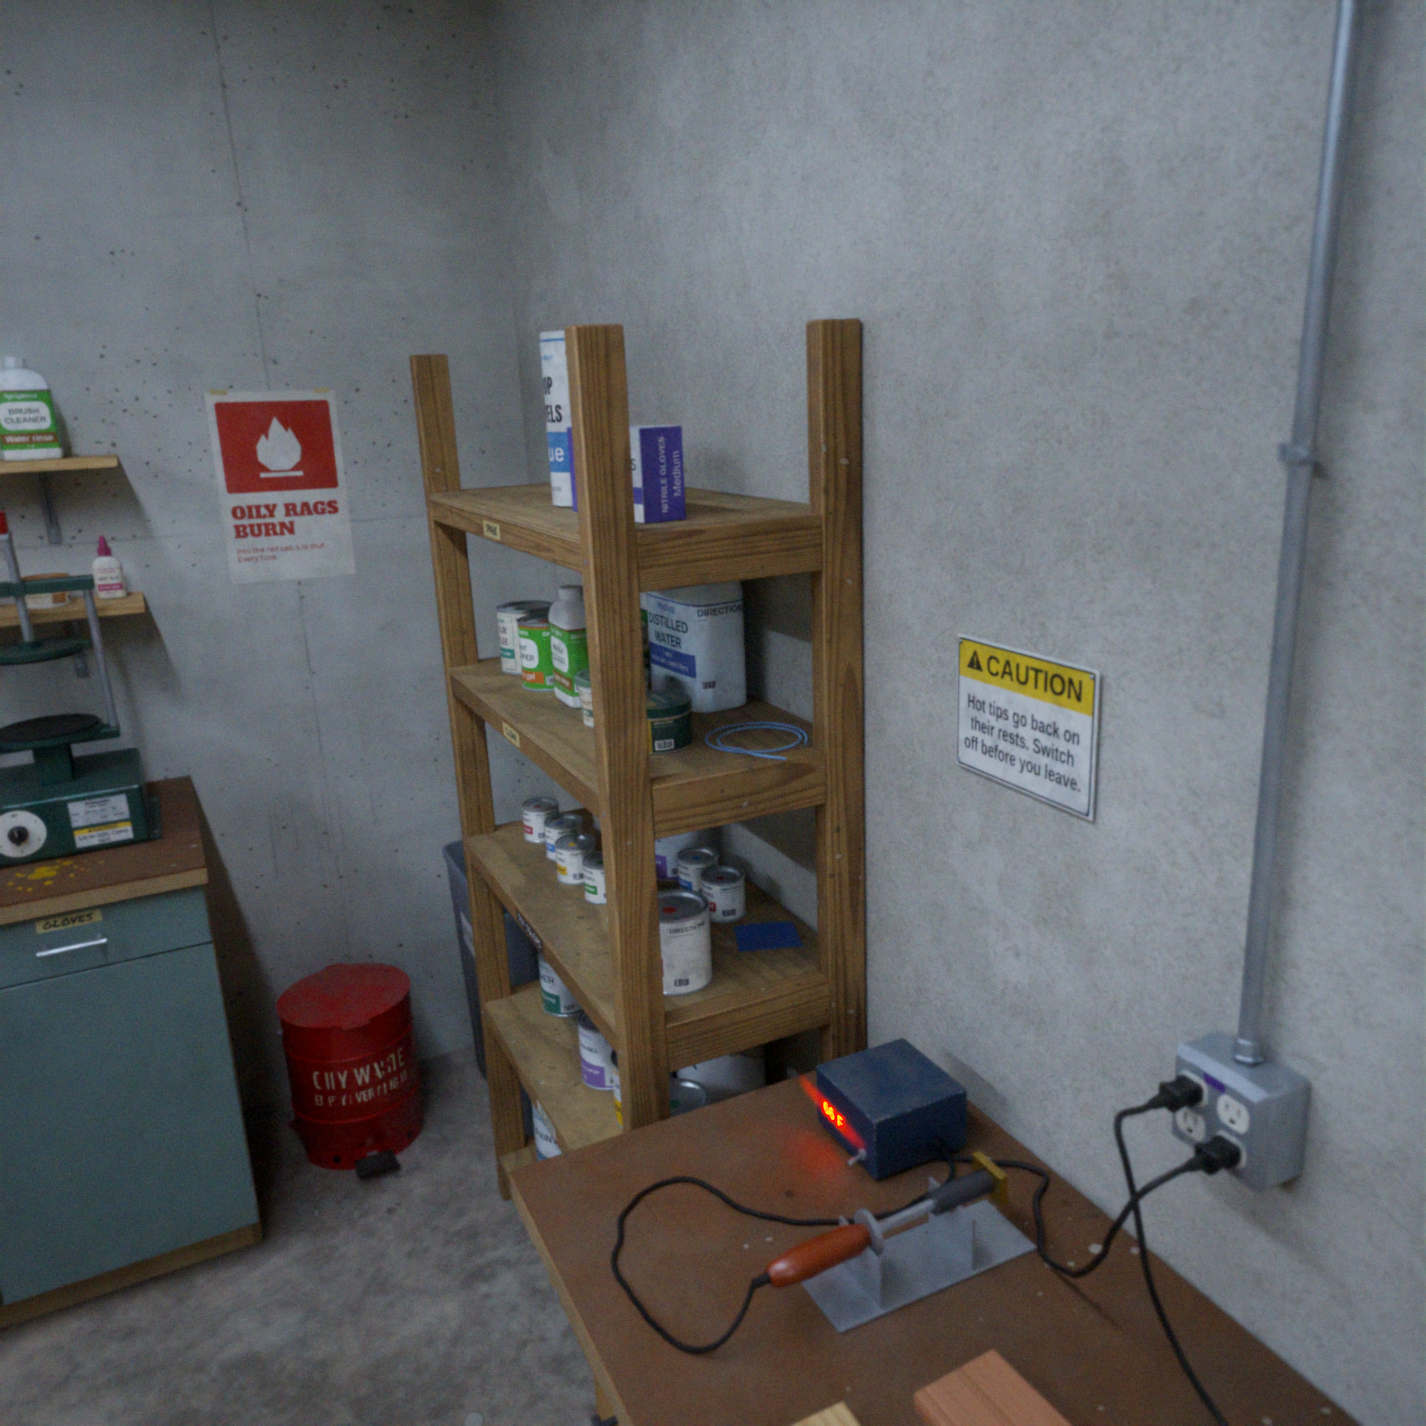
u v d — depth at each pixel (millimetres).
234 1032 2981
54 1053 2219
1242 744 1099
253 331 2635
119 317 2520
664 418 2163
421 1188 2706
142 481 2608
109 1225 2339
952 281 1369
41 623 2588
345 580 2843
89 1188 2306
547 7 2363
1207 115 1032
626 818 1558
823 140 1563
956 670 1478
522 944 2665
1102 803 1279
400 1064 2798
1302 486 969
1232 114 1010
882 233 1477
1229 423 1057
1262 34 975
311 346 2693
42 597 2453
